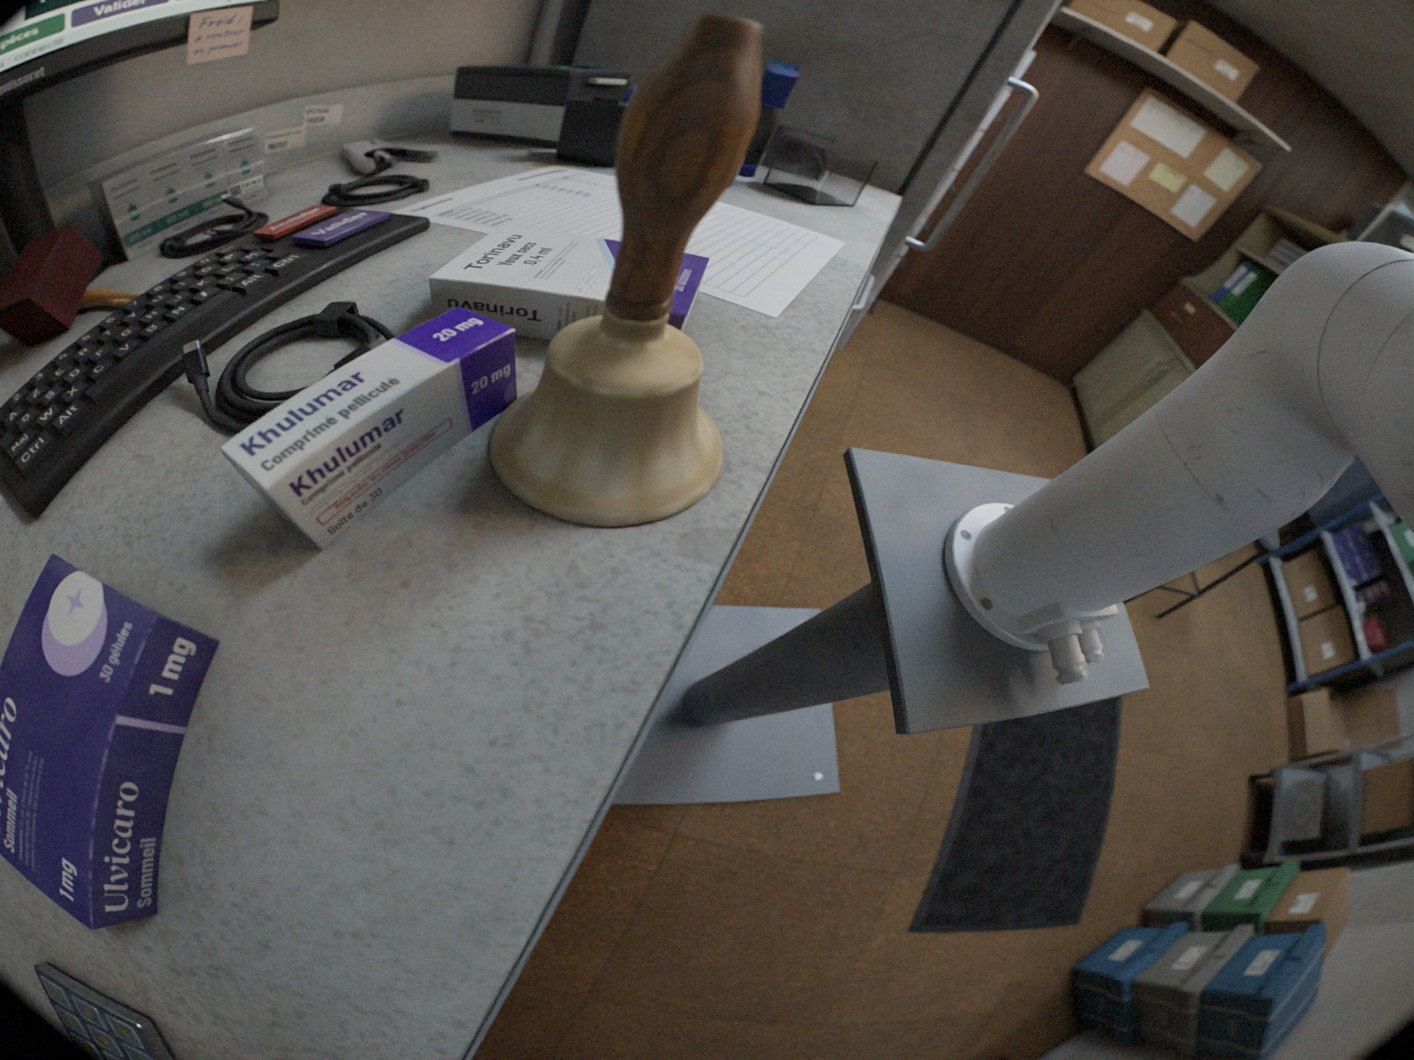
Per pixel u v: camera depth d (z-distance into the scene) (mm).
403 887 77
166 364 134
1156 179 1276
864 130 577
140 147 139
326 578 123
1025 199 1649
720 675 751
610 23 460
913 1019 521
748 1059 421
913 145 577
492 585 138
